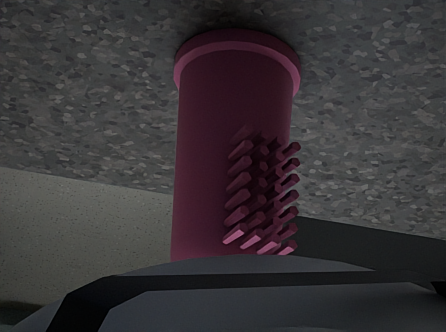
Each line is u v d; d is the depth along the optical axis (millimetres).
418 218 306
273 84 245
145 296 141
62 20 248
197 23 247
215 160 235
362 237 2057
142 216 2210
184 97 247
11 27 251
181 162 240
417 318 139
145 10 244
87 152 289
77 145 287
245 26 246
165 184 299
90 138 284
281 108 245
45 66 262
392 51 250
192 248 229
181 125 245
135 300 141
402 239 2066
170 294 140
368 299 140
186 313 135
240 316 133
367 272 140
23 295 2507
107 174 297
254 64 245
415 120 270
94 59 259
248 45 246
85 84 266
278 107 244
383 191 296
